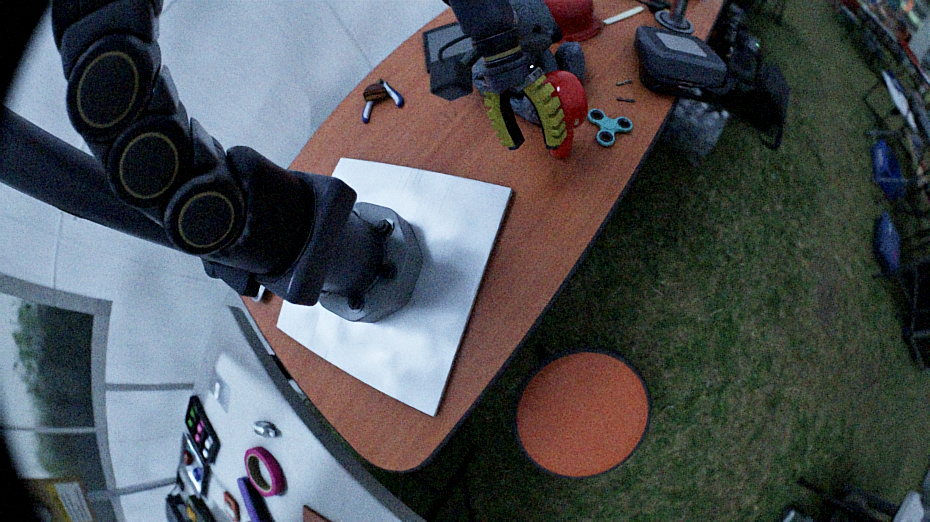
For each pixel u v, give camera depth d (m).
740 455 0.803
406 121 0.468
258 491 0.376
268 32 0.302
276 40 0.327
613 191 0.381
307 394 0.398
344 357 0.386
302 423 0.391
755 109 0.968
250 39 0.284
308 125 0.516
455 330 0.367
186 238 0.120
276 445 0.390
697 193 1.067
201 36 0.202
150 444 0.361
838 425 0.657
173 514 0.329
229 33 0.242
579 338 1.046
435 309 0.377
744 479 0.765
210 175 0.119
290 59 0.378
